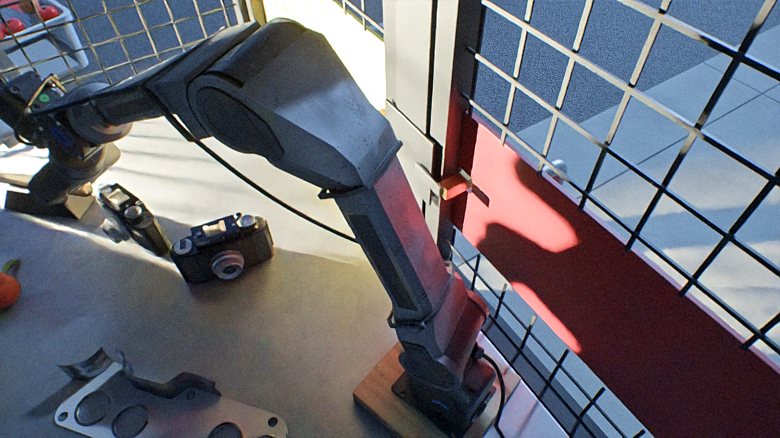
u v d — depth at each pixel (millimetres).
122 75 2371
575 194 1813
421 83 510
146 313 659
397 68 540
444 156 543
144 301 671
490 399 558
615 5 2724
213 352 621
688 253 1632
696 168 1888
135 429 562
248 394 586
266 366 608
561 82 2265
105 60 2460
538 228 487
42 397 587
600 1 2757
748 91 2197
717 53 2398
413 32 482
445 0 424
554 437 548
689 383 399
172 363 612
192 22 2689
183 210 777
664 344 404
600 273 436
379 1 2803
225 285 685
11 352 626
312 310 657
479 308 474
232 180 819
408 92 542
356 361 610
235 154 860
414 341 423
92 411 576
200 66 316
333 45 734
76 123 449
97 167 569
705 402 392
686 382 401
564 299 500
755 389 346
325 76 323
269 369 605
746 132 2018
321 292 675
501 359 608
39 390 593
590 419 559
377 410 553
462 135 534
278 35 324
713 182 1839
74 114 447
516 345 618
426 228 394
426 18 452
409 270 382
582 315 485
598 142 362
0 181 769
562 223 451
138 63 2436
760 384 340
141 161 853
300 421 564
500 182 510
